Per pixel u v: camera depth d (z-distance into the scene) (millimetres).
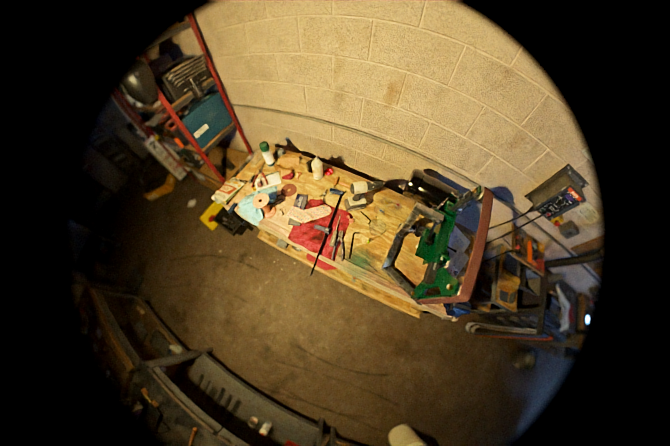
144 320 1358
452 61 458
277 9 472
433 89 608
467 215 1169
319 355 1544
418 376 1449
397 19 403
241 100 1159
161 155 1783
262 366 1482
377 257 979
